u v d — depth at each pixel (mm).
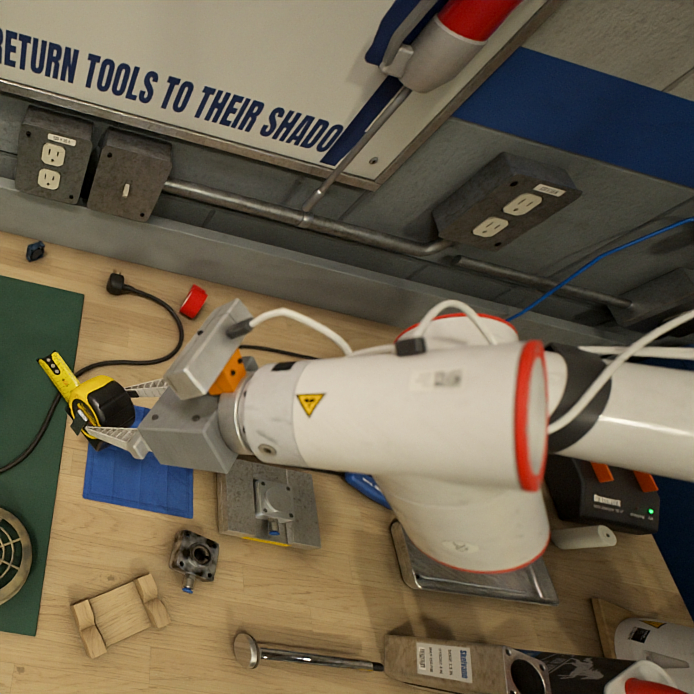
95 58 519
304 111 538
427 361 228
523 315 759
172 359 698
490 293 770
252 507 582
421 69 438
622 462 295
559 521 693
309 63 493
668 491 770
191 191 645
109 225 707
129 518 573
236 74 513
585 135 530
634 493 679
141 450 386
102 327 701
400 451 232
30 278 719
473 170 587
